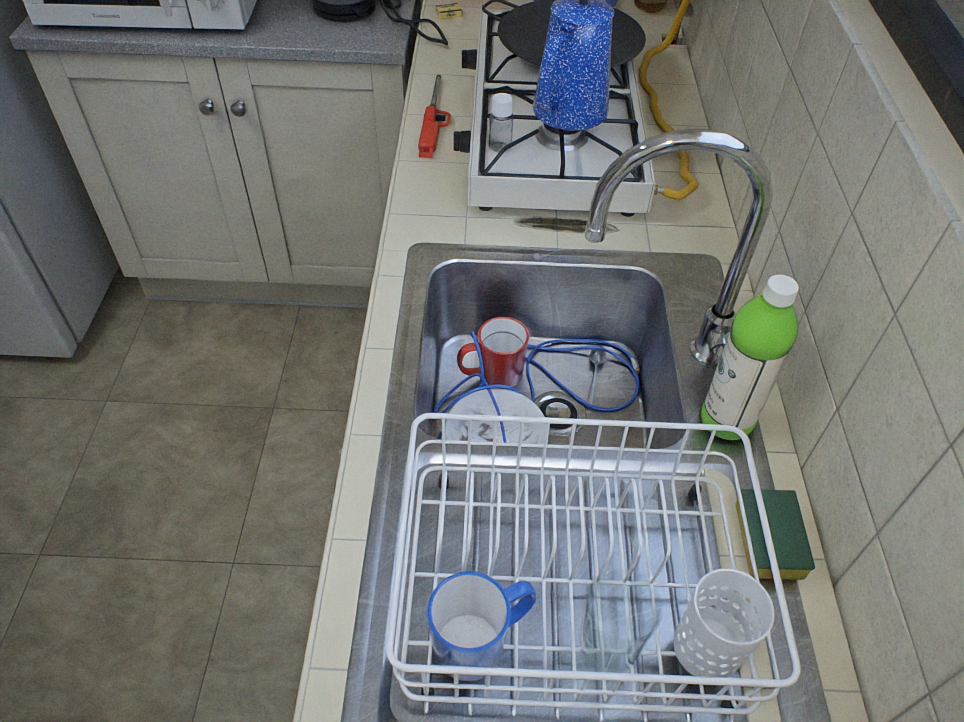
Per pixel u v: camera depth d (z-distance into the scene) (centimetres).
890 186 81.5
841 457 90.0
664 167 142.3
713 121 148.4
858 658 84.1
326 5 175.7
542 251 126.1
